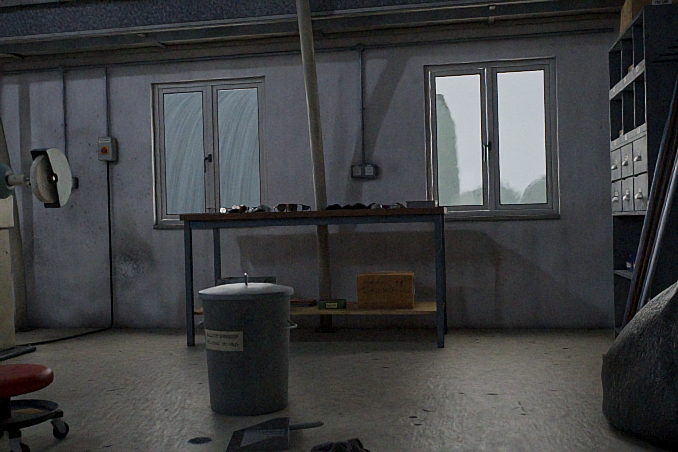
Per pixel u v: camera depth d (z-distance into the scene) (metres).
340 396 3.234
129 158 5.598
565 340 4.544
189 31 5.084
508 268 5.088
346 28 5.157
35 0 5.025
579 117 4.987
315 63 4.853
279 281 5.393
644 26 3.579
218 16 4.933
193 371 3.879
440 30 5.146
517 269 5.077
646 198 3.618
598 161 4.968
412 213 4.397
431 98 5.226
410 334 4.947
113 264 5.634
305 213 4.519
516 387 3.317
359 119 5.267
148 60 5.559
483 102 5.160
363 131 5.232
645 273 3.328
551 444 2.472
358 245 5.280
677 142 3.268
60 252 5.715
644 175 3.648
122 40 5.189
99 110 5.639
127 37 5.173
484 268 5.118
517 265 5.076
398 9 4.714
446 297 5.169
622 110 4.197
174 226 5.512
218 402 2.984
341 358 4.139
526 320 5.070
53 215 5.722
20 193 5.772
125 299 5.620
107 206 5.637
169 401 3.225
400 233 5.223
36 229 5.751
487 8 4.711
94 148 5.651
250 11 4.885
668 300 2.504
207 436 2.673
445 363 3.915
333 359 4.115
